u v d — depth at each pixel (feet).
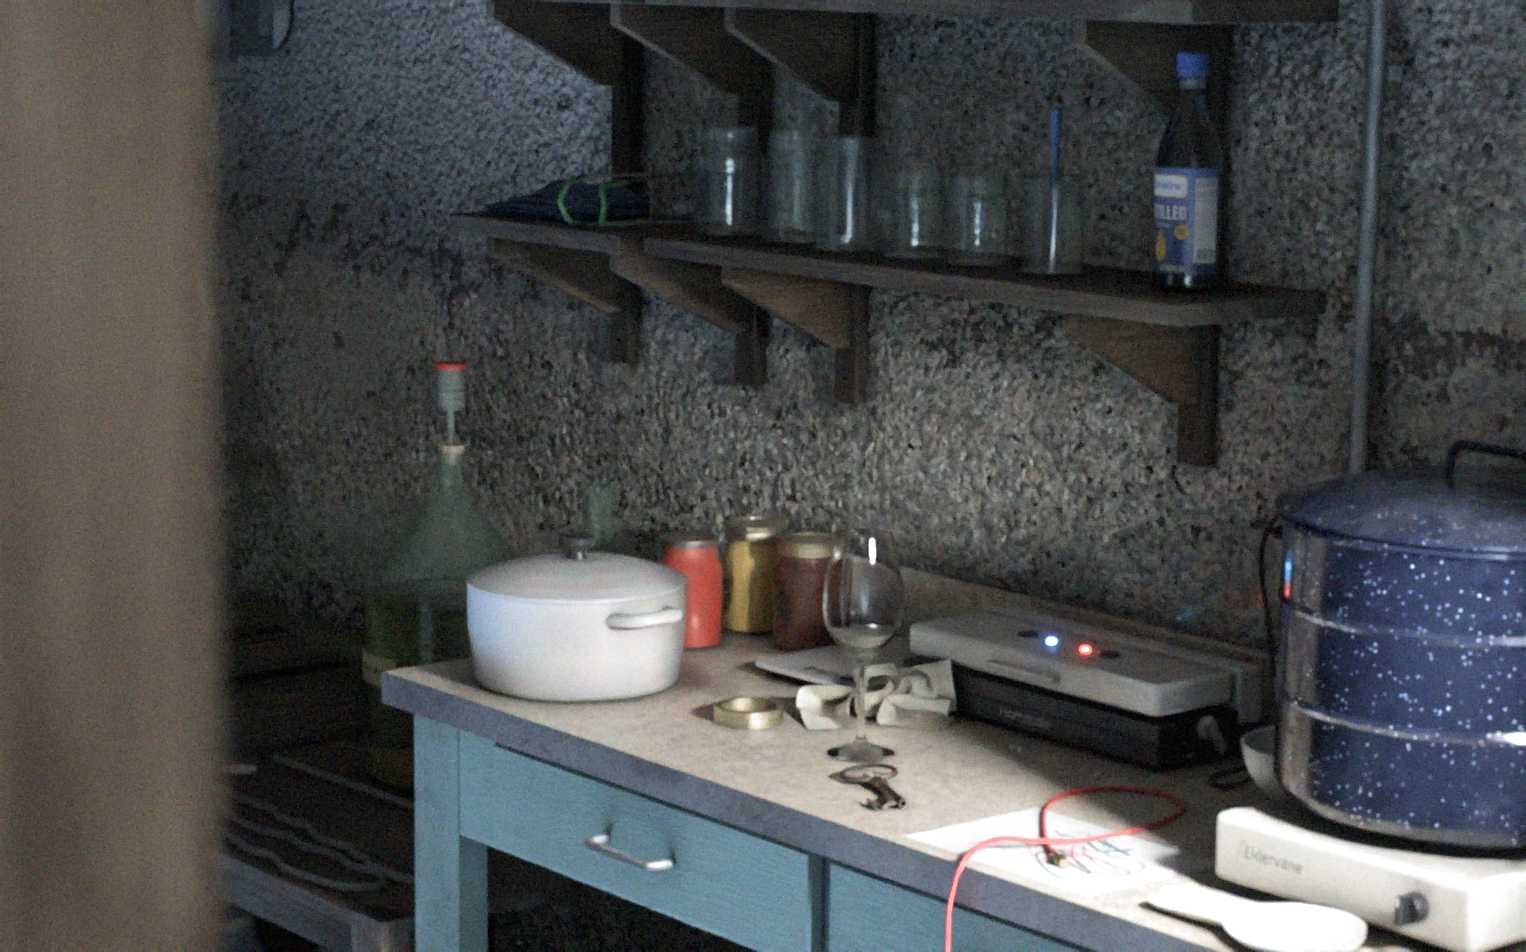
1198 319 10.238
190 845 1.710
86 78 1.611
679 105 13.334
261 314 16.124
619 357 13.691
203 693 1.702
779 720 11.065
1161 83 10.781
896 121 12.292
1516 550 8.428
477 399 14.711
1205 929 8.827
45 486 1.627
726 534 12.515
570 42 13.274
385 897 12.368
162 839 1.699
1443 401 10.366
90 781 1.667
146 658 1.677
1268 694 10.897
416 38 14.816
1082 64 11.497
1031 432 11.880
